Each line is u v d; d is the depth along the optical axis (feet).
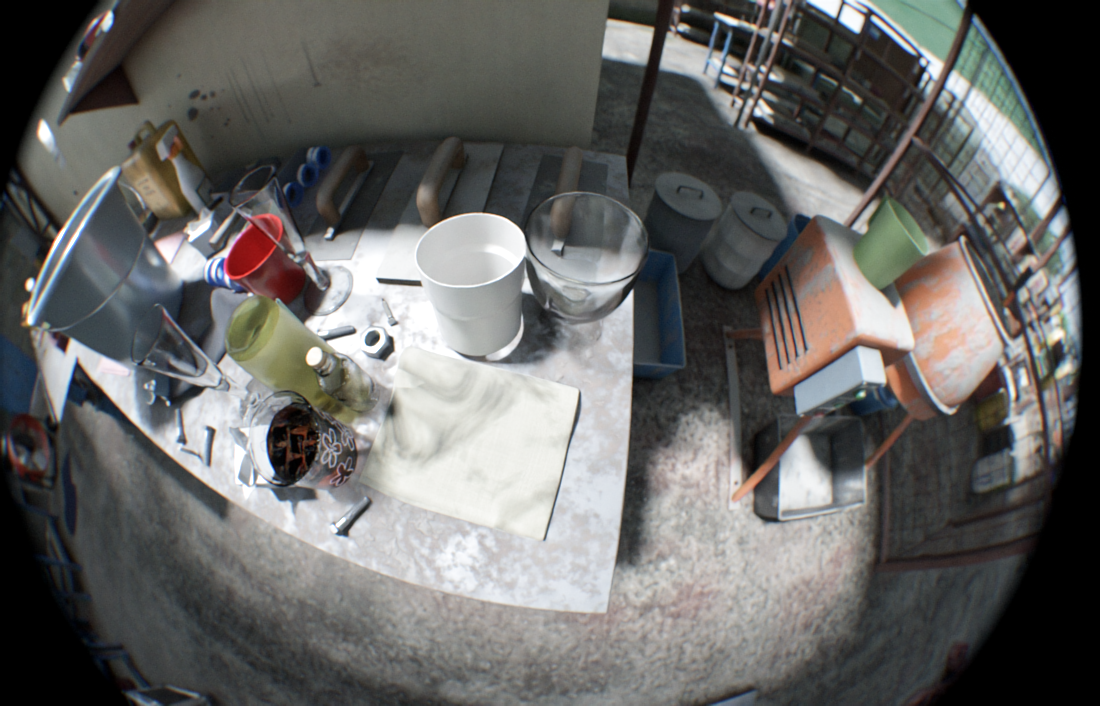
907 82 3.289
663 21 2.865
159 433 0.898
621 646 2.587
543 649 2.597
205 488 3.056
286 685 1.862
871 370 1.194
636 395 3.961
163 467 3.035
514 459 0.971
